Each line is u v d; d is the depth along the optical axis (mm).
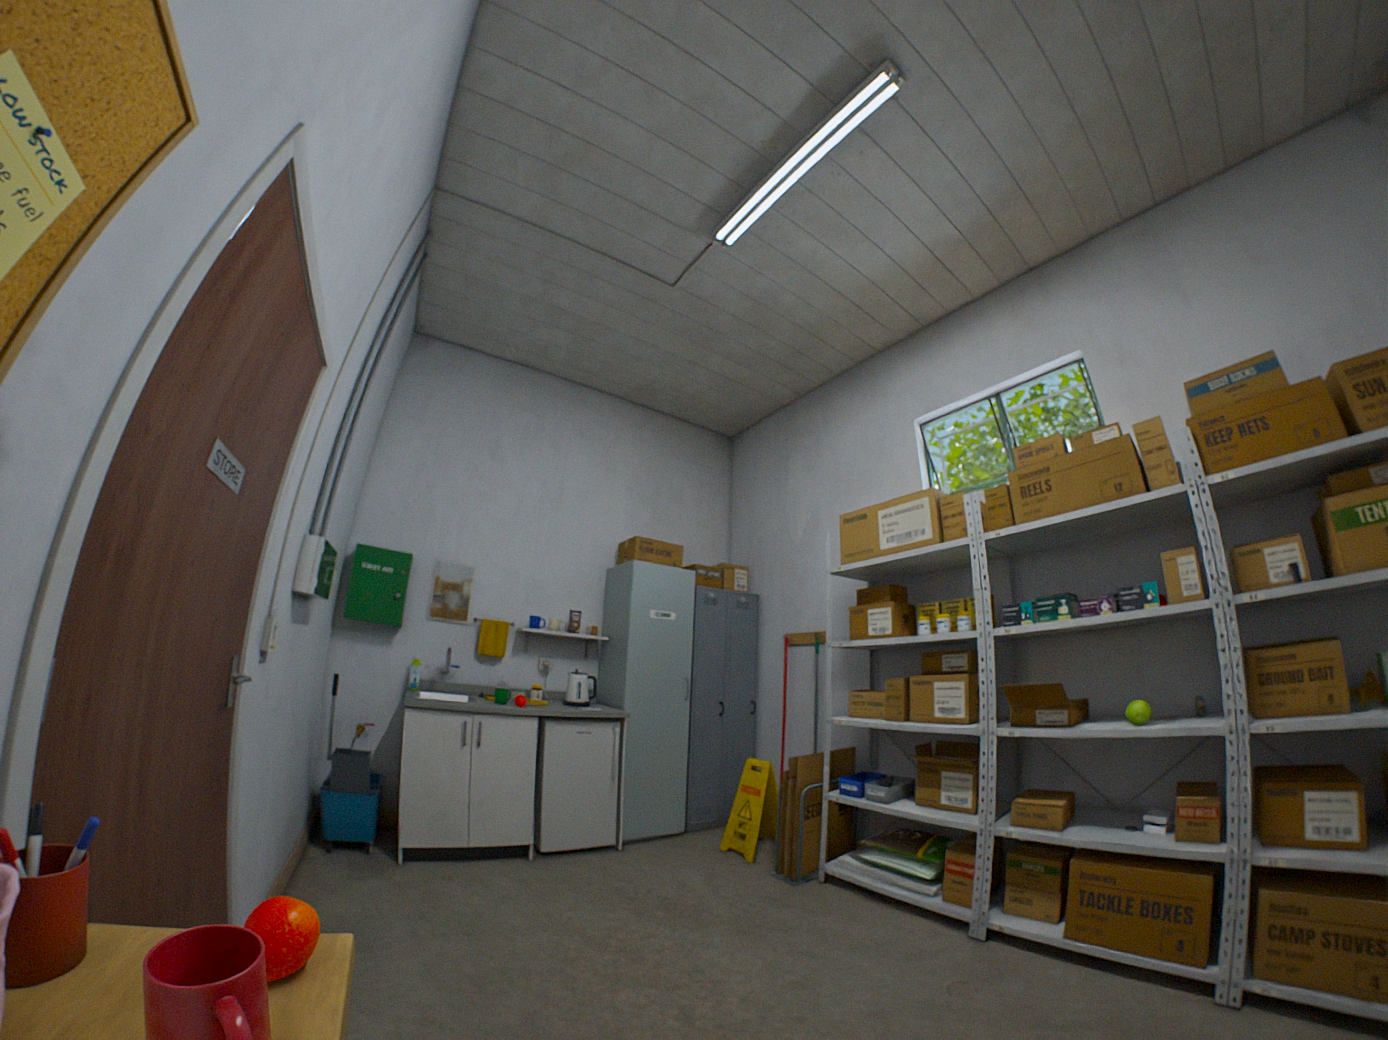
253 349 759
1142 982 854
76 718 340
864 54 1262
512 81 1372
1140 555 1578
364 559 2366
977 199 1821
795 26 1189
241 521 902
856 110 1477
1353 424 761
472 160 1715
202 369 581
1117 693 1542
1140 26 870
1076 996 896
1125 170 1436
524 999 1040
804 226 2149
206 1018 128
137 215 308
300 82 496
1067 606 1524
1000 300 2345
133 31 182
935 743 2224
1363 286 829
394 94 890
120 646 447
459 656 2712
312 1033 192
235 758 905
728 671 3360
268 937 233
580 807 2399
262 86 414
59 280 226
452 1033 821
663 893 1939
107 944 172
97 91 182
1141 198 1539
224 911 729
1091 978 955
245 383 768
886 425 2975
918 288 2481
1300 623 994
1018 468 1834
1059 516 1576
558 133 1637
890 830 2062
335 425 1631
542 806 2279
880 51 1239
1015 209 1823
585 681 2847
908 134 1569
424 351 2948
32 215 175
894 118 1508
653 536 3785
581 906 1726
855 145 1665
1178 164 1305
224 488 778
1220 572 1042
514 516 3143
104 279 295
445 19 900
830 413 3451
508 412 3266
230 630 898
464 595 2809
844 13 1120
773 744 3228
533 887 1838
